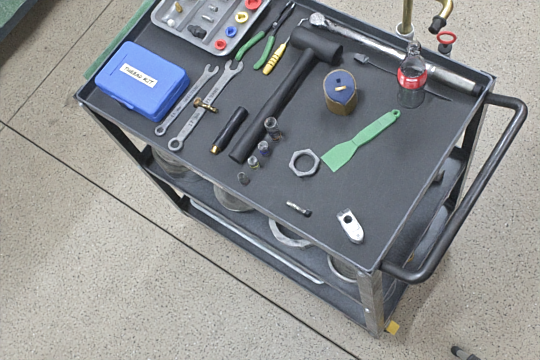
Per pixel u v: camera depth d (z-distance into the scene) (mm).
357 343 1812
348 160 1134
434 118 1141
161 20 1343
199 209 1861
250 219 1487
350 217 1078
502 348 1736
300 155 1157
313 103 1200
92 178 2200
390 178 1110
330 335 1835
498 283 1807
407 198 1090
